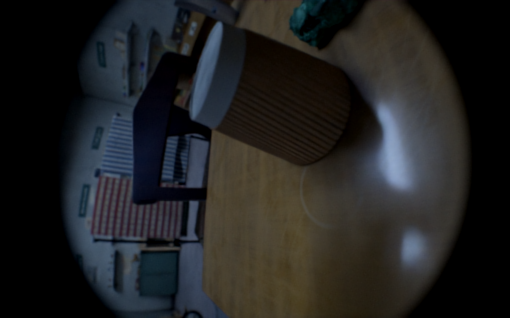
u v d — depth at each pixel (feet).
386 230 0.372
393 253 0.350
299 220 0.590
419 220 0.322
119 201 5.273
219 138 1.394
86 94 12.793
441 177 0.302
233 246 0.936
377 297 0.355
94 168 12.357
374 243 0.388
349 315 0.395
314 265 0.511
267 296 0.654
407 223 0.340
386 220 0.376
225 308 0.908
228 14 1.515
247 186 0.912
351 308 0.396
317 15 0.504
